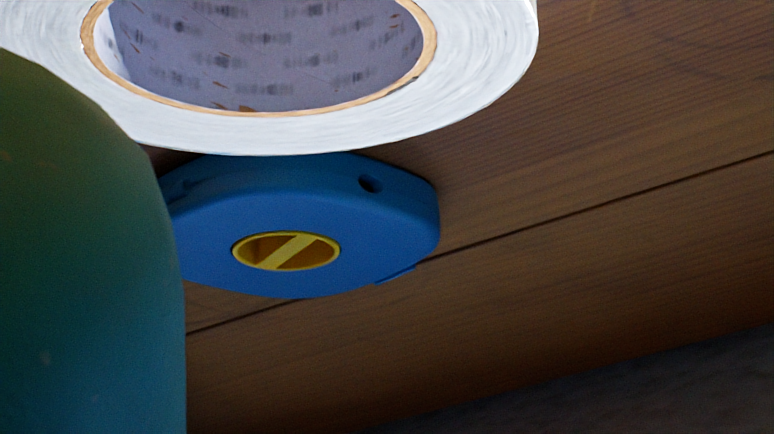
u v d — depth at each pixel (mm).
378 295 757
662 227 707
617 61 581
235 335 792
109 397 77
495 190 667
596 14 552
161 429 82
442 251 717
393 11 484
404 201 638
